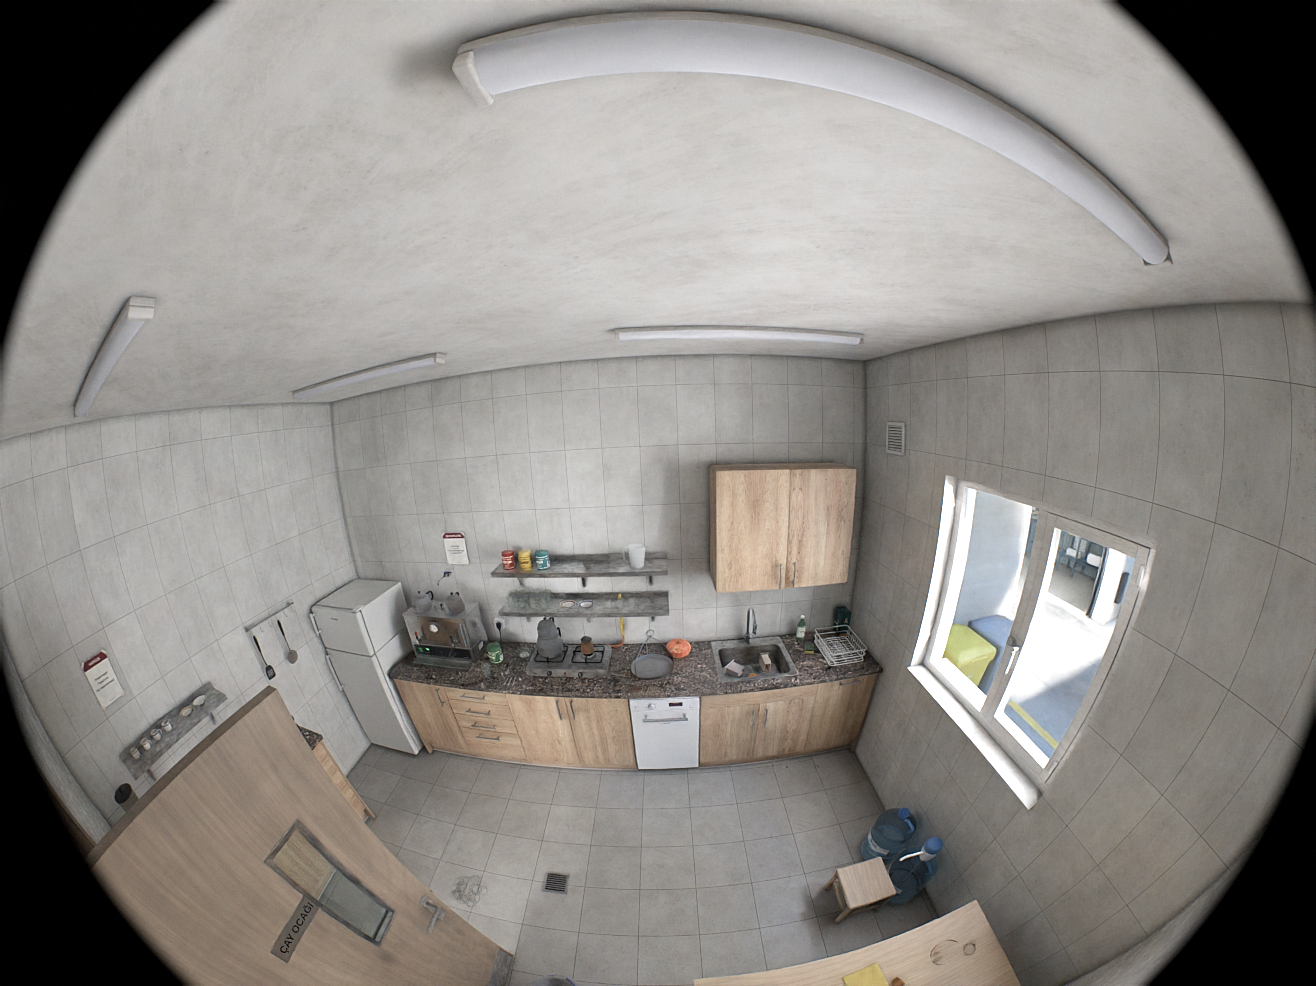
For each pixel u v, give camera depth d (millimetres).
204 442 1173
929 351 1668
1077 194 210
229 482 1400
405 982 353
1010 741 1088
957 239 563
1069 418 859
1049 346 887
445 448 2492
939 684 1710
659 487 2579
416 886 695
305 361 1145
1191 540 368
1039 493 1048
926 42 123
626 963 1020
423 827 1742
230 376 913
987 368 1264
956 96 171
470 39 149
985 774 1110
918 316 1202
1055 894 391
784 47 176
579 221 640
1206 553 308
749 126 355
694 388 2436
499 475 2544
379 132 242
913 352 1815
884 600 2307
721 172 483
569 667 2414
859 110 279
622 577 2720
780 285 1061
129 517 622
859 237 671
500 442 2493
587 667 2418
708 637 2842
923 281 853
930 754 1571
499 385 2405
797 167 447
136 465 665
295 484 2027
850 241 699
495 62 176
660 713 2313
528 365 2380
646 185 525
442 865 1482
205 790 221
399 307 920
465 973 615
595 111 320
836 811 1962
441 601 2649
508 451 2508
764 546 2334
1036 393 1006
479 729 2378
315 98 128
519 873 1559
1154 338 419
